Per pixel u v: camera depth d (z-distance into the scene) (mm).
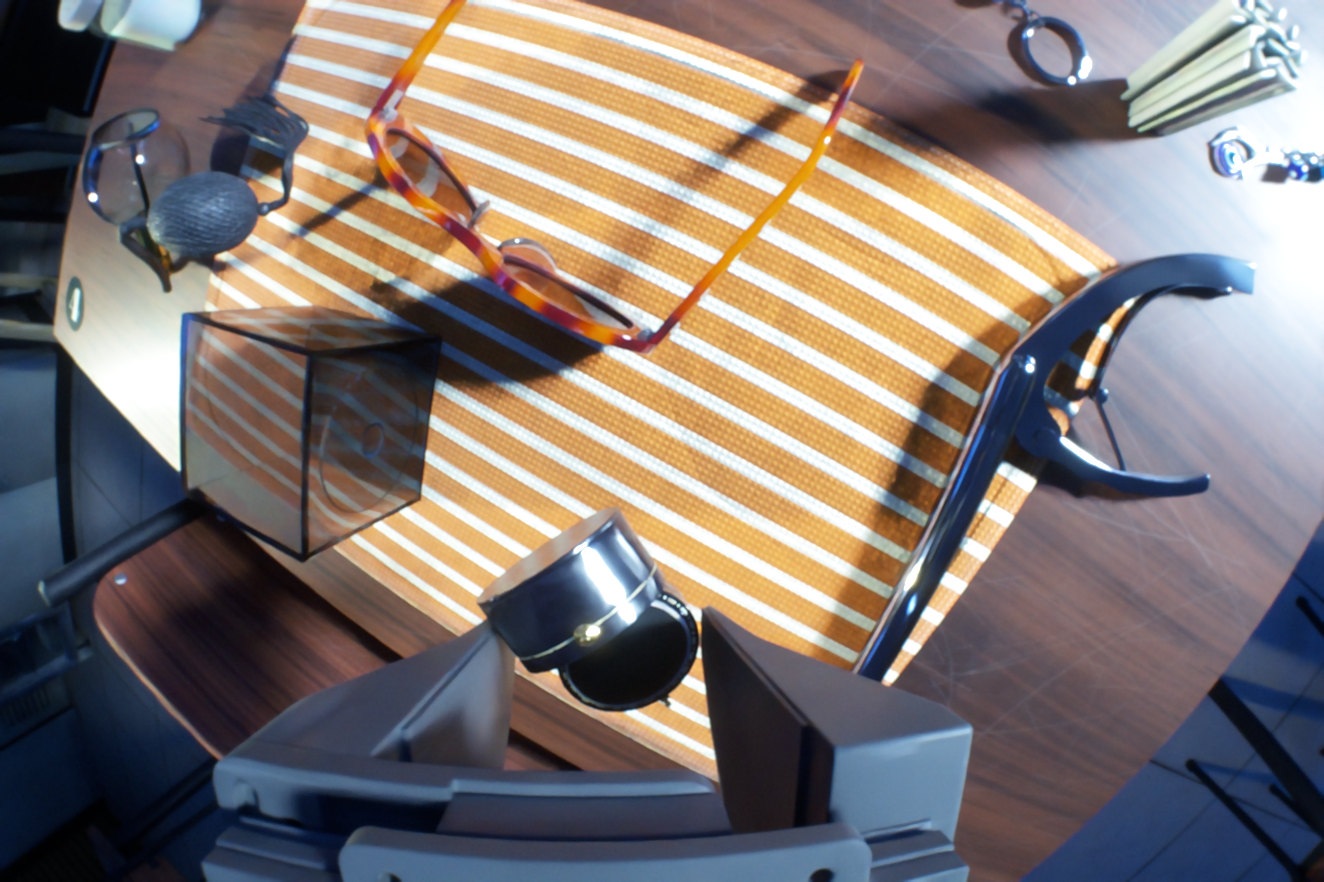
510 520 247
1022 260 177
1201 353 166
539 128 207
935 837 51
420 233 228
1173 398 173
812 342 202
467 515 251
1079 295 164
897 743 64
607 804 55
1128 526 188
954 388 193
